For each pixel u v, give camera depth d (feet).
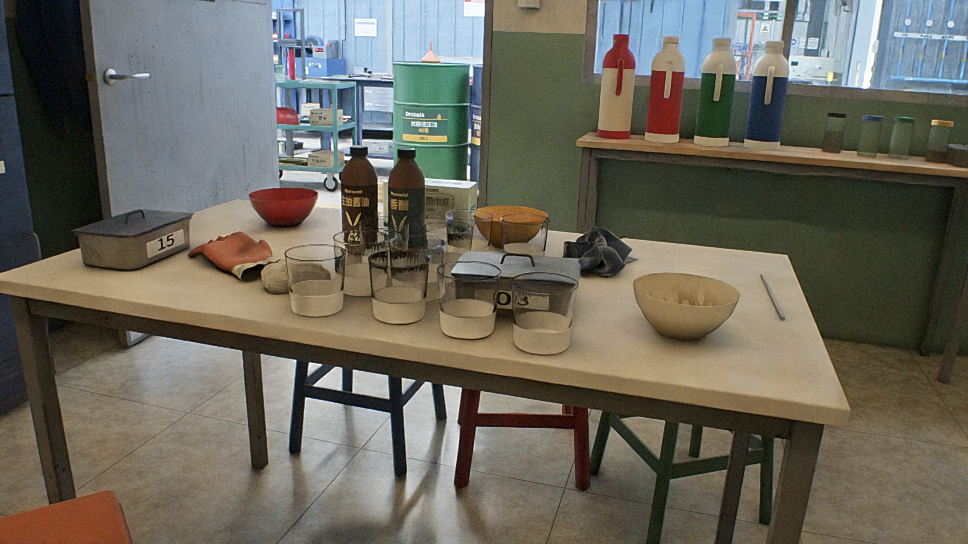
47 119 8.677
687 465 5.464
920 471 6.643
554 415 6.118
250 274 3.938
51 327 9.106
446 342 3.129
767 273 4.315
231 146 10.373
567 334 3.049
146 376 8.023
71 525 3.262
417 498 6.043
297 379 6.454
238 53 10.273
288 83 17.819
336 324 3.283
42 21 8.085
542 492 6.191
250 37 10.518
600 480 6.395
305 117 29.527
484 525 5.727
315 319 3.333
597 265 4.226
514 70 10.063
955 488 6.372
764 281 4.110
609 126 9.170
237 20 10.151
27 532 3.193
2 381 6.834
